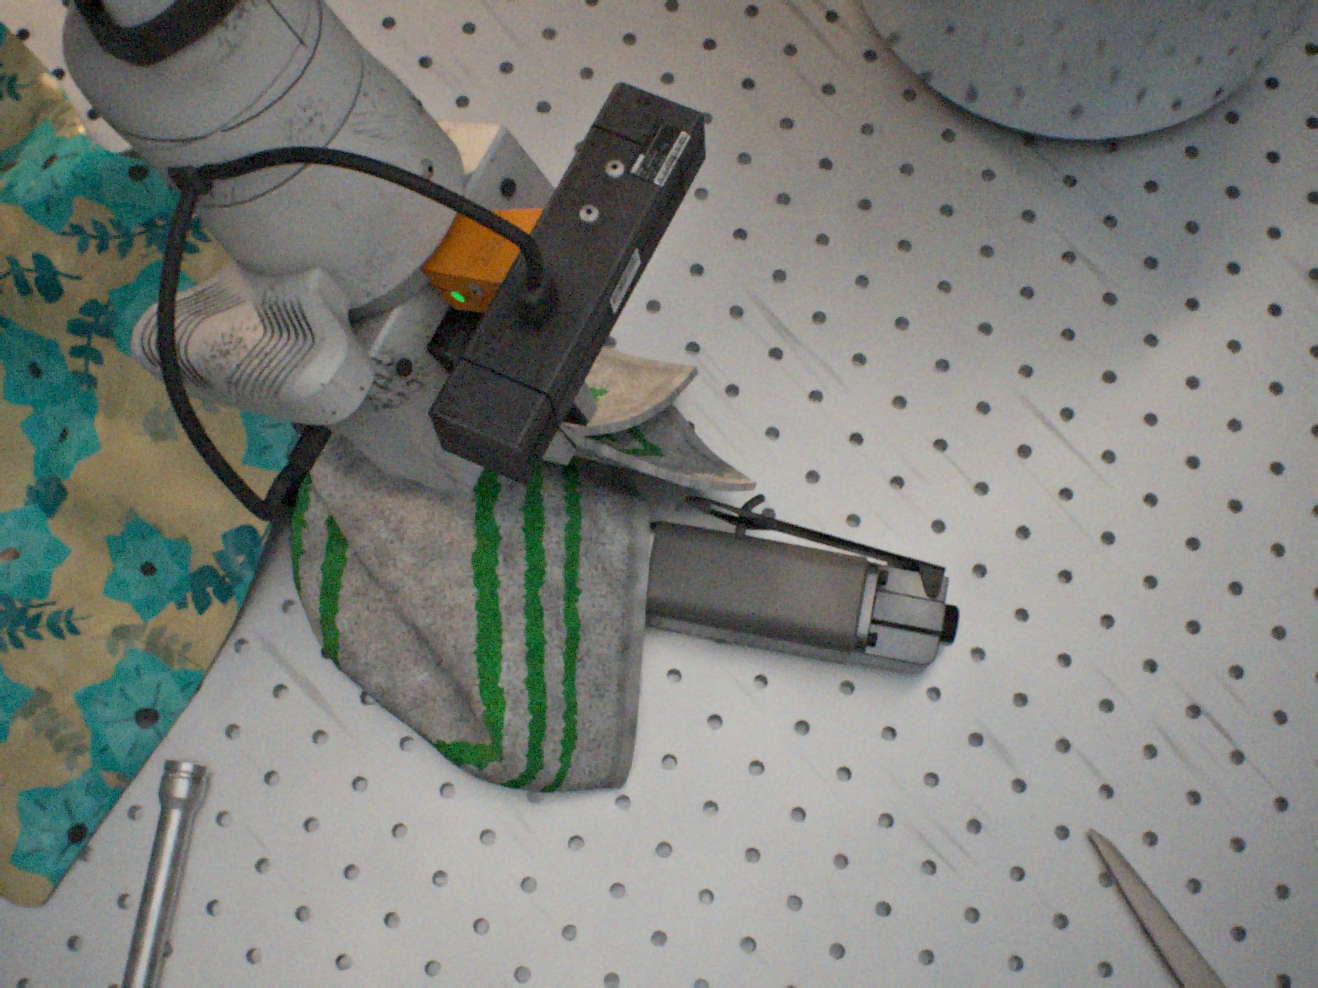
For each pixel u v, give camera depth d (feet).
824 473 2.759
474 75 2.887
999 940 2.619
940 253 2.835
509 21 2.907
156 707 2.660
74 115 2.760
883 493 2.754
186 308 2.018
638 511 2.600
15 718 2.632
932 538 2.740
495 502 2.565
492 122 2.871
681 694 2.687
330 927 2.612
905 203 2.851
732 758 2.668
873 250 2.834
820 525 2.742
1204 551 2.741
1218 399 2.791
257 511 2.025
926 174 2.862
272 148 1.841
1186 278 2.831
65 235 2.572
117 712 2.645
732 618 2.583
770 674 2.695
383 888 2.624
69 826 2.609
